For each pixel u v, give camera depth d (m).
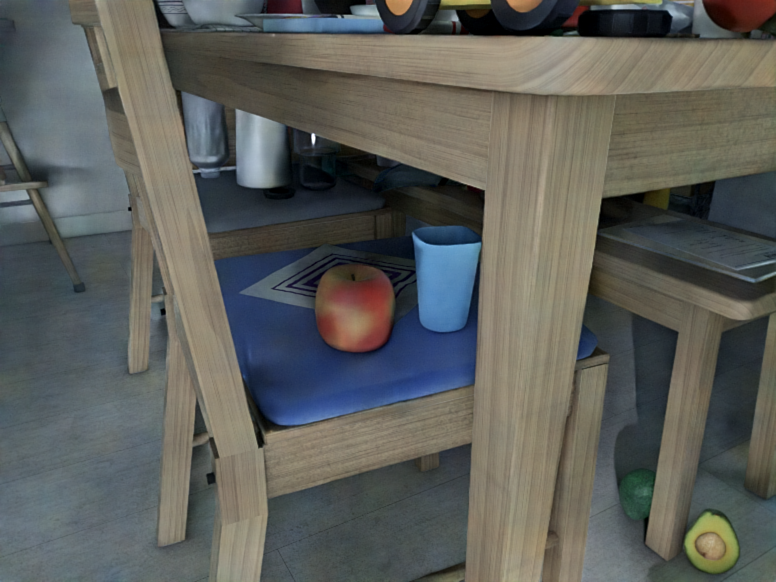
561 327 0.439
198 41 0.760
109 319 1.737
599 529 1.019
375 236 1.236
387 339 0.613
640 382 1.454
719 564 0.925
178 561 0.947
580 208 0.409
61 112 2.273
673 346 1.626
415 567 0.942
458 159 0.460
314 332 0.652
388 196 1.511
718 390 1.425
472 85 0.332
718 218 2.342
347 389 0.557
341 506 1.061
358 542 0.987
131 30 0.386
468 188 1.286
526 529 0.500
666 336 1.680
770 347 1.014
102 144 2.375
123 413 1.311
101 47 0.707
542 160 0.381
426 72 0.364
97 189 2.418
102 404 1.342
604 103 0.388
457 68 0.339
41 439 1.225
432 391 0.591
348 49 0.440
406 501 1.074
